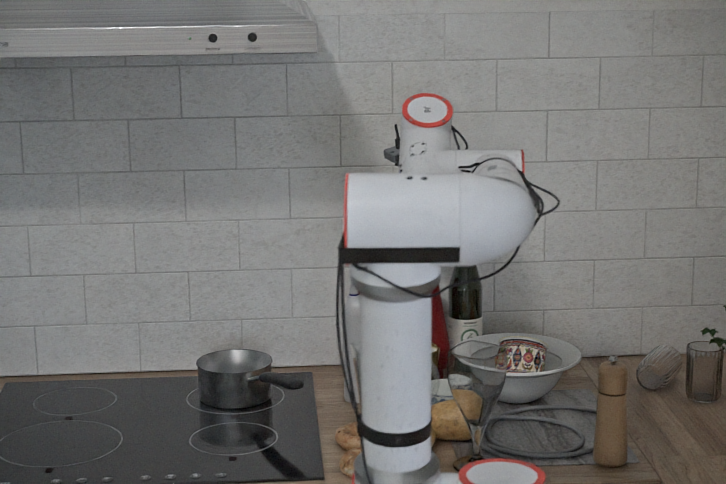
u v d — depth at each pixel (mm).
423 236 1692
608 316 2808
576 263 2777
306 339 2773
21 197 2665
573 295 2793
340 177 2701
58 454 2341
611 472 2258
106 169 2664
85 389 2653
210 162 2675
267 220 2711
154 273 2720
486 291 2777
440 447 2368
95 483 2222
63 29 2126
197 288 2732
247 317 2753
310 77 2651
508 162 2017
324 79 2654
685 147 2738
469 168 2092
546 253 2768
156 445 2375
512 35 2661
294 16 2169
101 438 2409
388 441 1807
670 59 2694
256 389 2546
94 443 2387
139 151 2660
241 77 2642
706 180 2757
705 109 2723
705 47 2694
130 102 2638
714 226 2780
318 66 2648
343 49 2644
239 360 2656
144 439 2402
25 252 2690
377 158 2698
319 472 2254
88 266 2706
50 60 2609
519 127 2704
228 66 2635
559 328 2807
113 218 2687
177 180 2679
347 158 2693
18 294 2709
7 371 2743
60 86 2621
